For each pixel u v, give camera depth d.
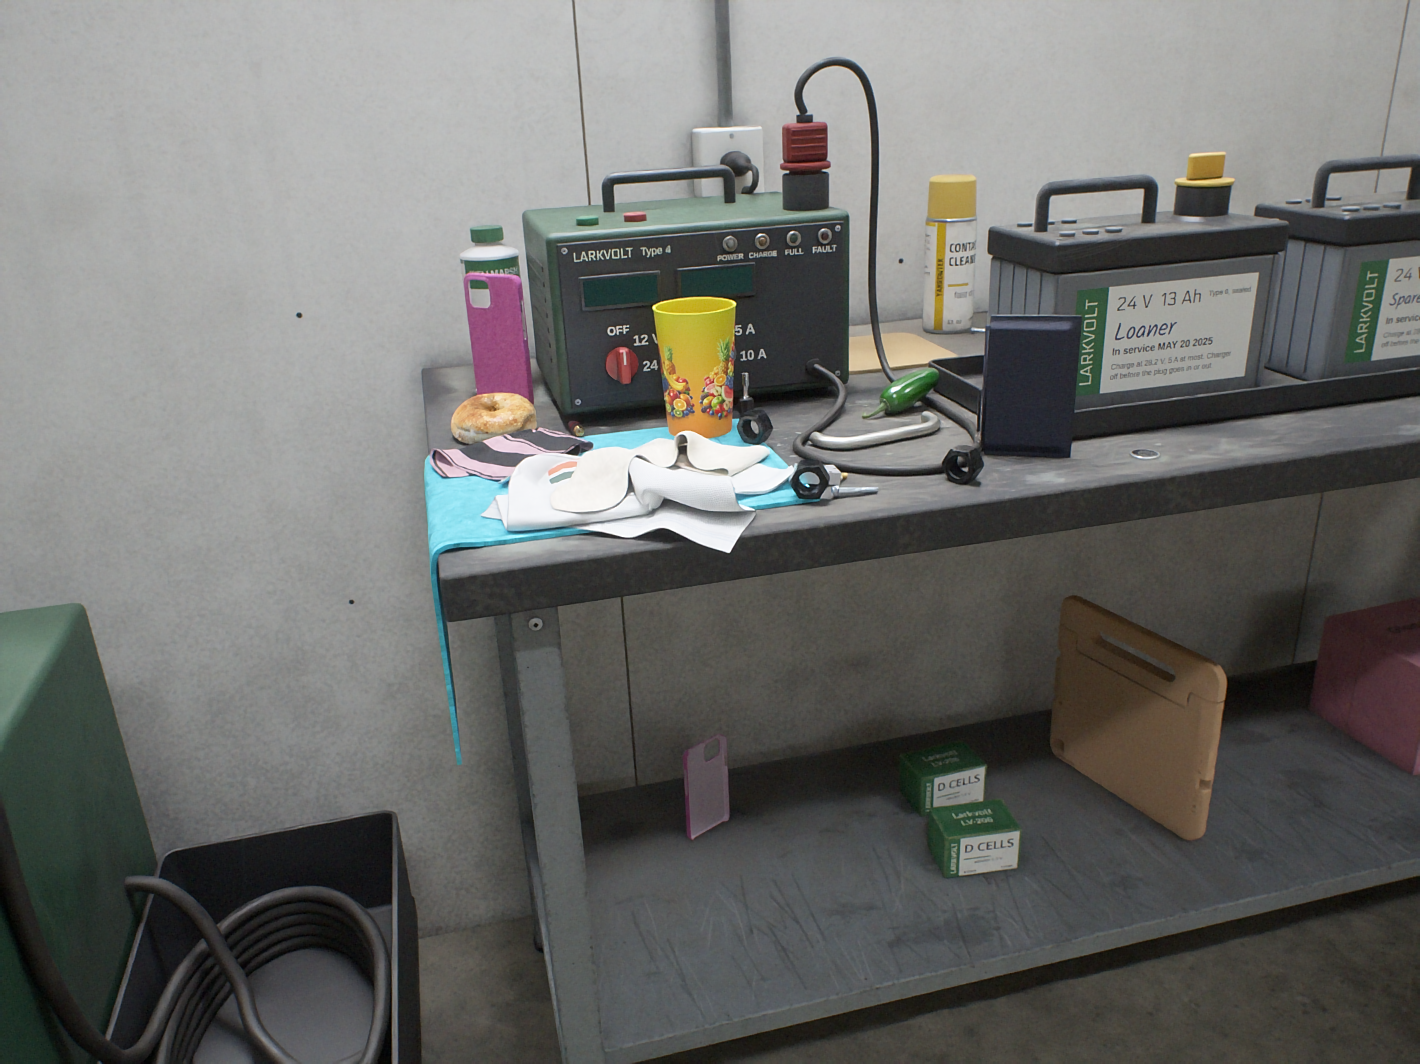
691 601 1.696
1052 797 1.651
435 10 1.326
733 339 1.094
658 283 1.138
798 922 1.435
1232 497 0.997
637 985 1.348
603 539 0.894
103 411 1.395
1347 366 1.179
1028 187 1.590
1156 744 1.550
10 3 1.223
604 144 1.428
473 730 1.683
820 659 1.791
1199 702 1.467
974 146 1.549
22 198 1.292
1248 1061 1.506
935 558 1.776
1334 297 1.146
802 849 1.568
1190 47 1.575
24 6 1.227
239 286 1.382
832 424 1.150
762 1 1.413
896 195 1.547
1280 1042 1.532
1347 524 1.961
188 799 1.610
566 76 1.388
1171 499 0.981
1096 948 1.399
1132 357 1.111
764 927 1.429
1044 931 1.400
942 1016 1.601
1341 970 1.646
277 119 1.327
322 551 1.527
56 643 1.203
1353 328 1.163
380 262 1.412
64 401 1.380
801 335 1.200
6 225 1.297
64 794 1.155
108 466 1.420
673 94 1.427
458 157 1.391
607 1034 1.282
